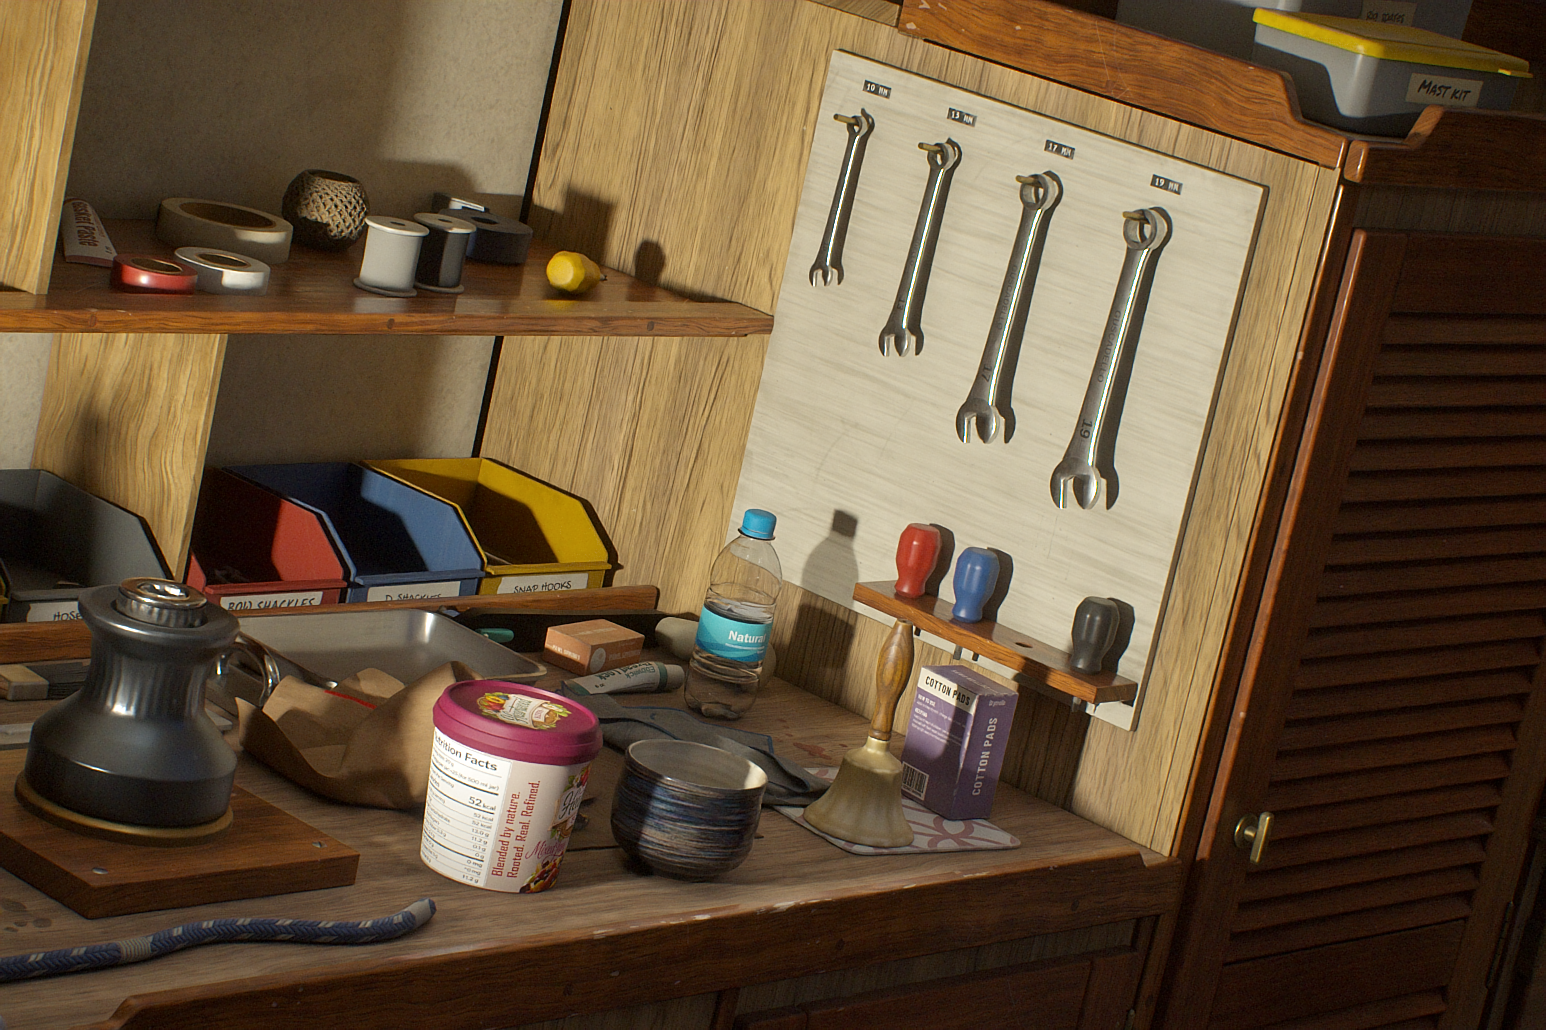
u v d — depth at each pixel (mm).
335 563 3187
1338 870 3238
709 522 3368
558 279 3247
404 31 3330
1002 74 3146
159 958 2411
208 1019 2331
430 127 3386
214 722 2843
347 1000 2413
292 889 2569
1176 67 3036
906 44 3209
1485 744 3342
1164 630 3062
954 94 3166
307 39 3255
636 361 3417
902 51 3212
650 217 3400
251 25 3208
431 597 3272
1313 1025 3288
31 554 3165
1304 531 3031
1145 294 3051
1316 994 3265
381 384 3439
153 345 3079
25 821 2526
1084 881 2957
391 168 3368
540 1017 2550
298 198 3210
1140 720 3080
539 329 3100
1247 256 2990
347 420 3423
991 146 3144
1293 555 3030
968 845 2972
